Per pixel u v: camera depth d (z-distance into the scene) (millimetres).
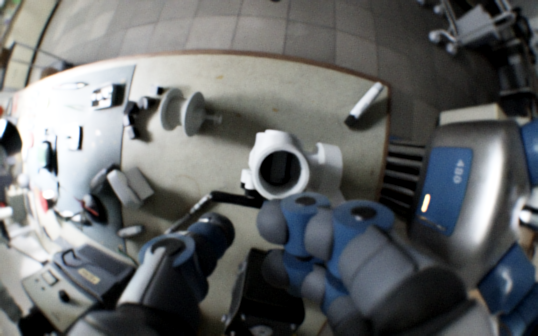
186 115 219
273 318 154
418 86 965
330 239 55
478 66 852
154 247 63
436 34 800
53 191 316
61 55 1059
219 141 283
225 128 281
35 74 1100
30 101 300
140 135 288
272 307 162
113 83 268
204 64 273
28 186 310
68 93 288
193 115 237
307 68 267
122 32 1022
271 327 155
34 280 107
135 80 280
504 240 87
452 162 236
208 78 275
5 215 181
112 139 290
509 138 100
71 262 214
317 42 984
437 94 957
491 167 135
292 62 267
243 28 996
